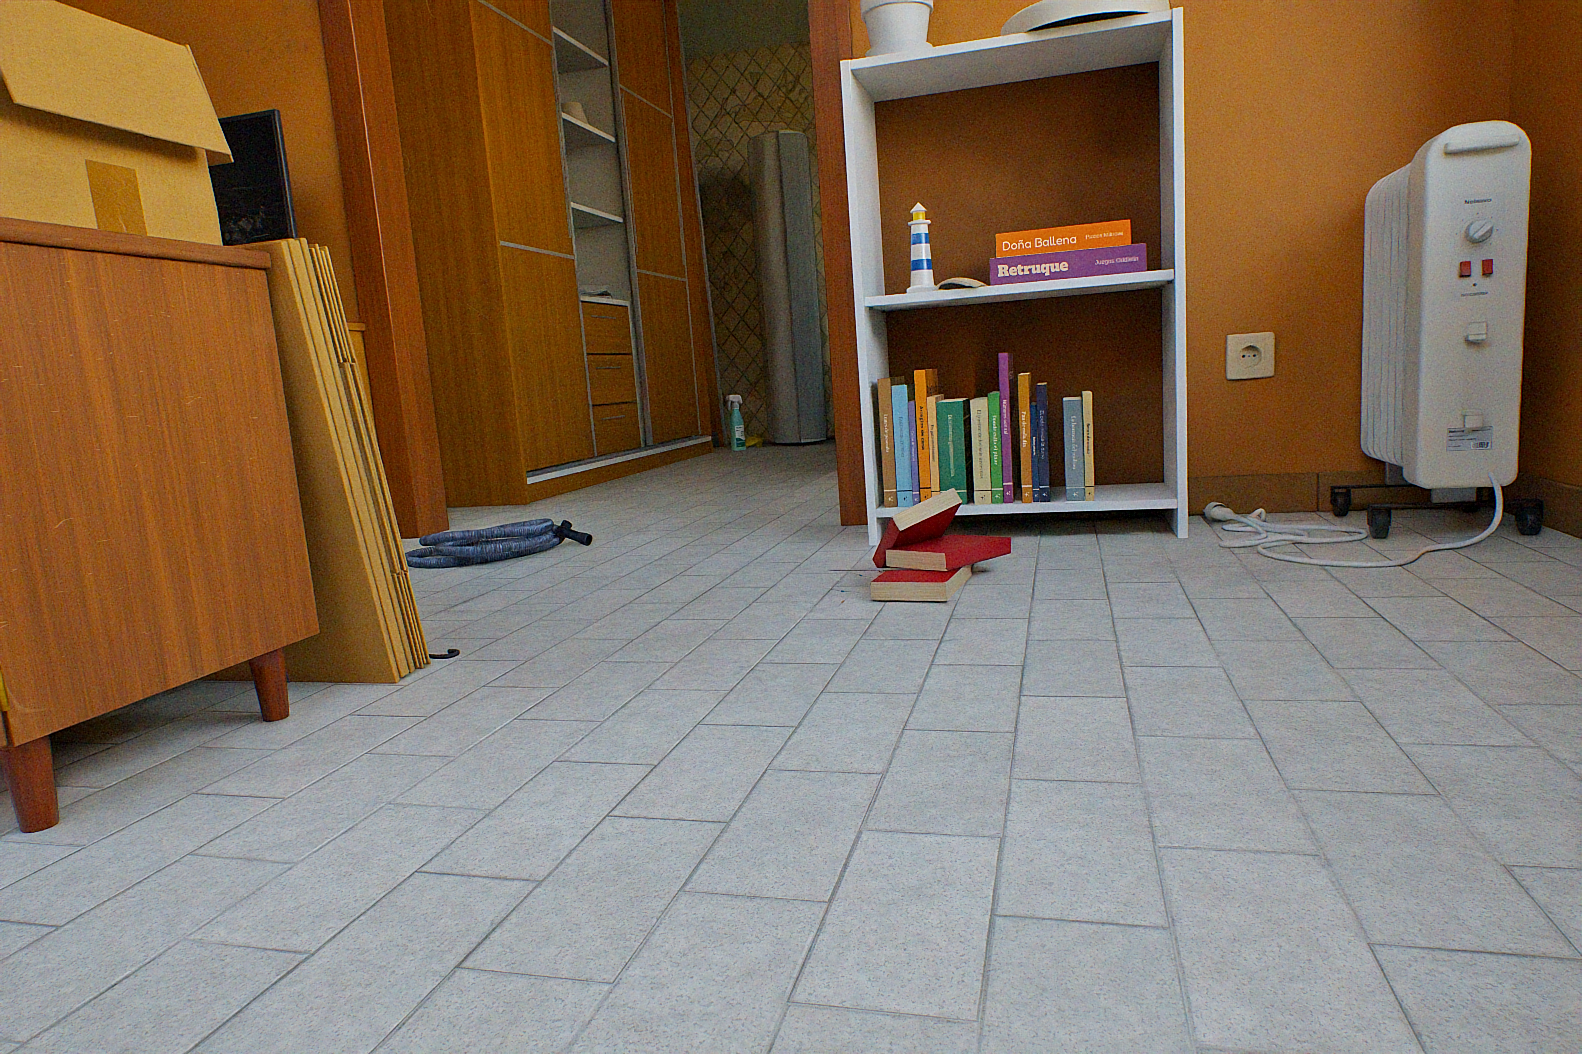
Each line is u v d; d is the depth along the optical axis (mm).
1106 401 1932
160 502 895
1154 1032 479
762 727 934
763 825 730
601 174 3874
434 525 2455
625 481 3473
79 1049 525
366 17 2263
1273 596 1278
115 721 1100
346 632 1160
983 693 985
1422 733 810
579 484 3309
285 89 2300
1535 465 1641
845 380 2064
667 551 1956
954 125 1919
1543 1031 461
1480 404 1477
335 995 557
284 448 1039
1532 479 1626
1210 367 1890
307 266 1045
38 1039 536
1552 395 1577
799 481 3065
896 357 2023
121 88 853
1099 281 1689
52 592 798
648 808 774
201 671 933
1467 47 1699
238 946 616
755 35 4928
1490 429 1478
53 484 801
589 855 703
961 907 601
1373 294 1737
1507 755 758
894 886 631
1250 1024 479
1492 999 485
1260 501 1896
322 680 1193
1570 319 1515
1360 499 1851
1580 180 1475
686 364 4389
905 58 1702
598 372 3637
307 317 1044
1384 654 1016
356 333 2316
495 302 2873
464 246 2868
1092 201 1878
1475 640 1040
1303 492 1874
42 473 793
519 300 3050
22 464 778
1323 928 553
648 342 3992
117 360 859
